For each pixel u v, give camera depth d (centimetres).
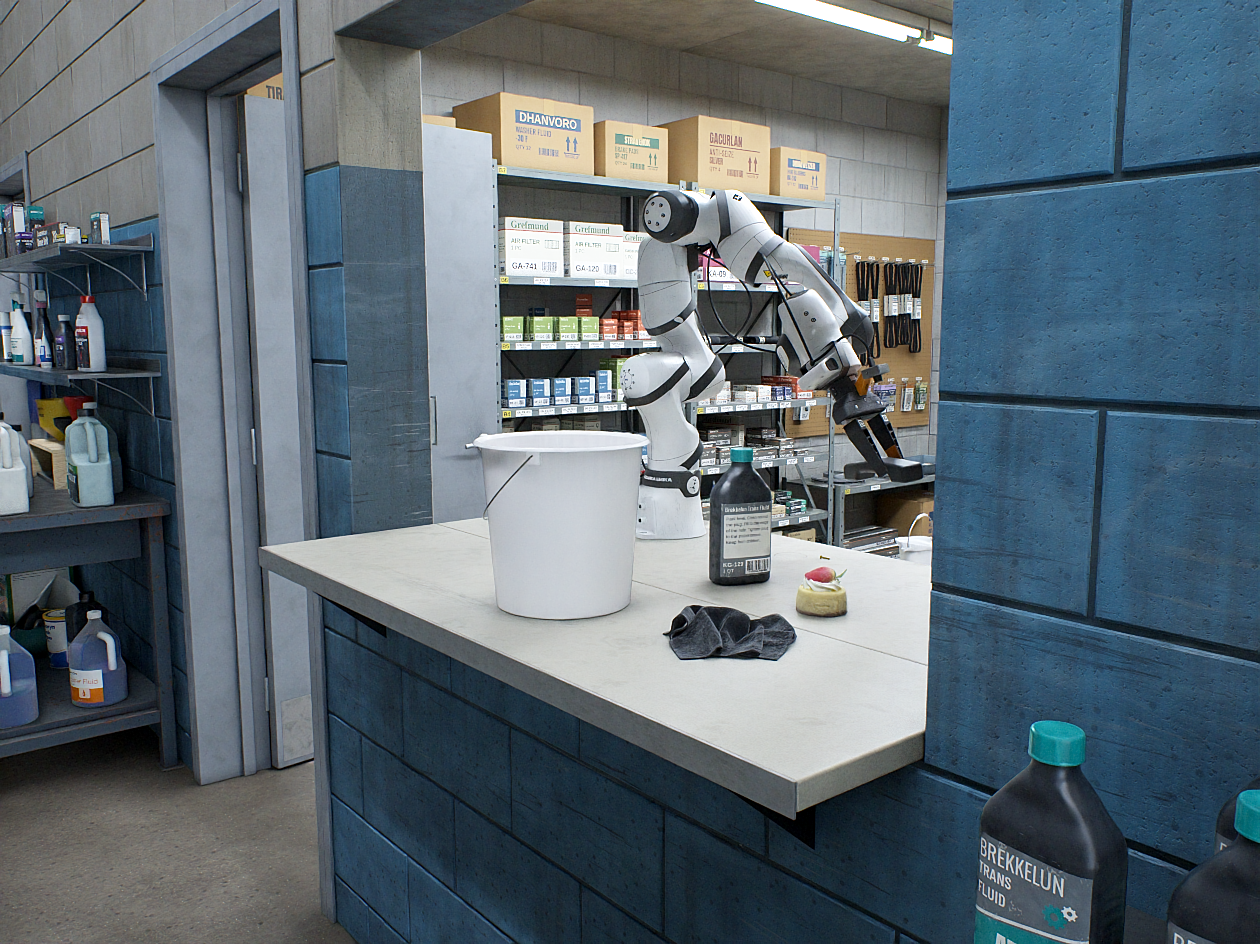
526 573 158.7
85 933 248.4
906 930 119.0
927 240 649.1
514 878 185.8
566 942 174.4
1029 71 98.5
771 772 104.5
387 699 219.8
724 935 143.4
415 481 234.4
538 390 435.1
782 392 528.3
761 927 137.5
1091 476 97.5
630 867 158.6
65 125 392.9
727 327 552.5
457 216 366.6
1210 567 89.9
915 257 643.3
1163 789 94.8
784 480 589.5
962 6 103.3
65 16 378.2
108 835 296.4
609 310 502.3
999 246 102.5
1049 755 77.6
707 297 541.9
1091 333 96.2
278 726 336.9
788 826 124.9
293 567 199.0
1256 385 85.9
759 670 135.6
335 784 245.9
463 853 199.8
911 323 643.9
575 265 439.8
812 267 201.8
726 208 204.1
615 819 160.6
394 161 223.2
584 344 442.9
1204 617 90.7
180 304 309.1
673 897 151.3
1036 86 98.1
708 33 481.3
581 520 156.3
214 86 300.8
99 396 389.7
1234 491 87.9
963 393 107.2
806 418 588.3
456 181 364.9
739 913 140.6
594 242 444.7
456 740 197.9
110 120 344.4
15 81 456.1
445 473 373.5
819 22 464.3
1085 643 99.3
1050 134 97.5
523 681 139.0
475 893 197.5
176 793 323.1
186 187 306.7
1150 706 95.1
